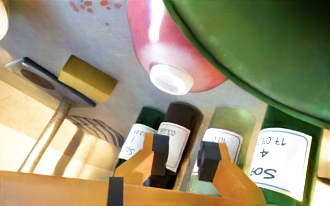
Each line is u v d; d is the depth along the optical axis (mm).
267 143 310
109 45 386
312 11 186
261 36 180
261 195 128
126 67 426
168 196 111
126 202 106
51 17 380
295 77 189
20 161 931
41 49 492
